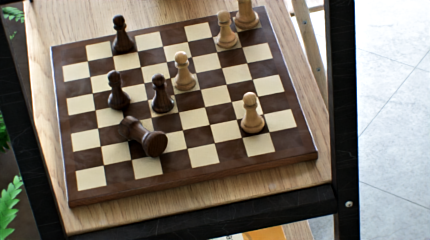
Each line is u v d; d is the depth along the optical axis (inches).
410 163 98.61
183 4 58.39
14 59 40.09
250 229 47.78
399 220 93.93
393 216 94.32
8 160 76.05
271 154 48.95
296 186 48.07
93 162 49.74
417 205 94.94
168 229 47.16
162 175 48.70
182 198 48.22
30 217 71.94
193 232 47.28
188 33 55.80
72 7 59.21
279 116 50.68
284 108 51.03
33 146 42.54
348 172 46.53
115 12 58.49
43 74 55.37
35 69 55.72
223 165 48.76
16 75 40.20
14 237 70.81
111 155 49.95
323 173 48.44
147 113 51.75
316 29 113.70
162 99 51.36
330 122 45.35
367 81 107.11
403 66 108.16
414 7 114.66
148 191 48.56
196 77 53.26
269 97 51.69
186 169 48.82
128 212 47.95
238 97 51.91
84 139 50.90
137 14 58.17
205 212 47.65
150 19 57.74
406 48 110.07
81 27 57.85
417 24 112.61
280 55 53.81
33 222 71.59
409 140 100.71
